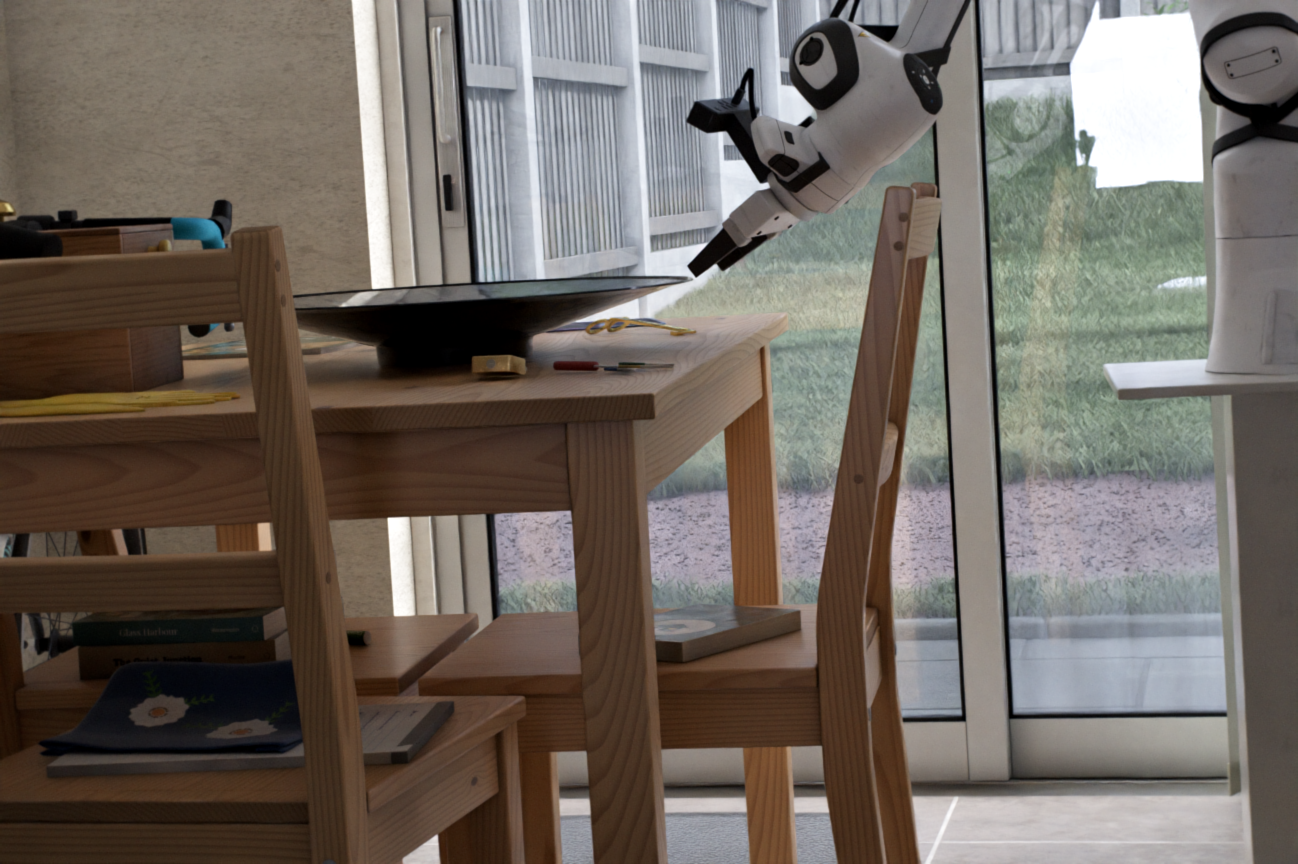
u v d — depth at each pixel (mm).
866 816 2557
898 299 2507
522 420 2225
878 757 2901
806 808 3937
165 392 2481
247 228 2007
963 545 3966
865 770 2553
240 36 3987
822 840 3722
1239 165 2858
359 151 3966
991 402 3982
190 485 2299
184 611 2756
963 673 3989
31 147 4070
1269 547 2882
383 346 2742
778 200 2954
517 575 5927
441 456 2266
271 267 1995
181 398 2398
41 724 2692
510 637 2821
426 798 2280
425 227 4081
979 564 3964
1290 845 2908
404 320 2606
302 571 2056
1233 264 2872
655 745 2280
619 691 2258
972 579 3968
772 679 2558
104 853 2165
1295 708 2894
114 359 2538
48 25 4046
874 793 2557
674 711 2587
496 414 2228
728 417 2946
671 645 2620
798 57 2951
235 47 3990
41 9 4046
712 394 2816
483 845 2462
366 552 4023
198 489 2298
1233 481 2894
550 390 2297
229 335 4034
